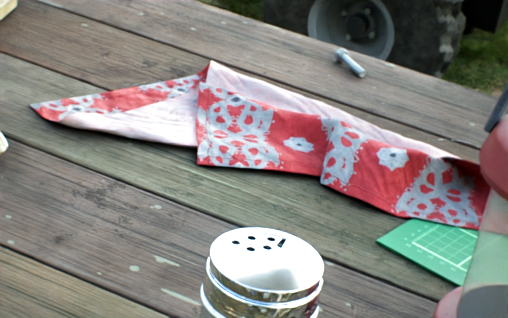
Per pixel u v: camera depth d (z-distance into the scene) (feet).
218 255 1.978
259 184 3.059
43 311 2.436
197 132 3.217
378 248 2.867
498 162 2.045
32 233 2.691
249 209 2.937
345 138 3.163
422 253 2.861
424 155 3.111
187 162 3.104
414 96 3.725
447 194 3.140
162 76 3.566
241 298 1.924
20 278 2.526
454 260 2.855
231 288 1.927
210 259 1.975
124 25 3.873
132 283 2.577
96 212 2.815
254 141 3.218
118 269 2.616
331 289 2.678
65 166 2.988
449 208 3.075
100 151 3.084
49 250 2.641
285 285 1.929
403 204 3.061
